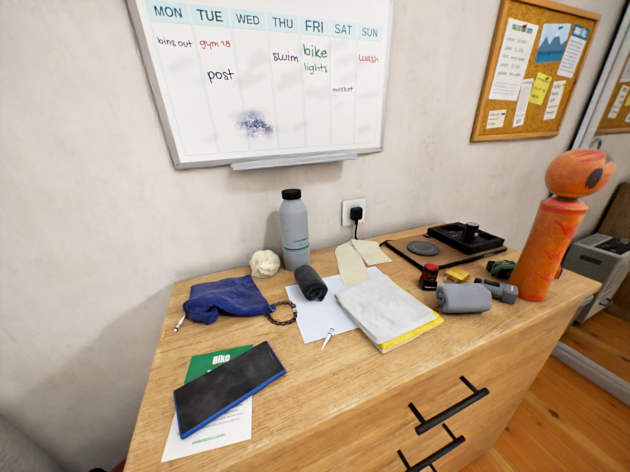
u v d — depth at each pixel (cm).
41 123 41.6
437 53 64.3
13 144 41.3
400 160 74.0
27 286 50.6
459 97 72.8
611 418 99.5
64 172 45.5
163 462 26.9
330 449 37.0
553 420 100.1
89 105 43.0
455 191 89.1
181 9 41.6
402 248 68.6
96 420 70.6
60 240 49.6
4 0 34.7
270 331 44.2
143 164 49.8
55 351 58.2
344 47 54.0
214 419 30.5
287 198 54.4
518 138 90.4
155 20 41.0
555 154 103.7
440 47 63.9
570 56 81.9
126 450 79.8
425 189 82.9
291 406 31.9
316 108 57.2
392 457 49.5
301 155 60.5
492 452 91.3
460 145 80.8
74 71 40.6
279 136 56.6
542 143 97.2
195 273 63.9
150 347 67.7
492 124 80.8
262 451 27.8
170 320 47.9
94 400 67.7
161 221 55.6
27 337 54.6
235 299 50.1
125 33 41.0
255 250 67.8
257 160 57.0
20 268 48.9
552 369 120.8
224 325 46.0
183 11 41.8
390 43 57.5
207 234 60.9
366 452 43.0
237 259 66.8
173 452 27.6
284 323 45.2
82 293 55.3
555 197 42.2
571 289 51.3
